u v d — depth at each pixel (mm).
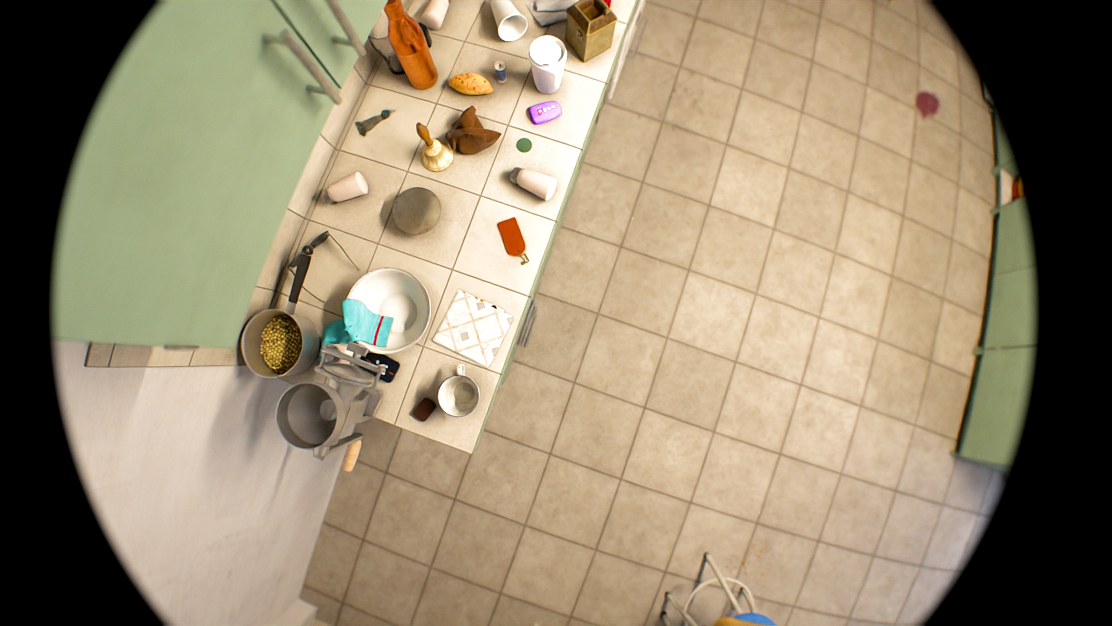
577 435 1878
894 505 1825
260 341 1010
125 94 279
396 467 1869
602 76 1096
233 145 420
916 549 1797
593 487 1854
